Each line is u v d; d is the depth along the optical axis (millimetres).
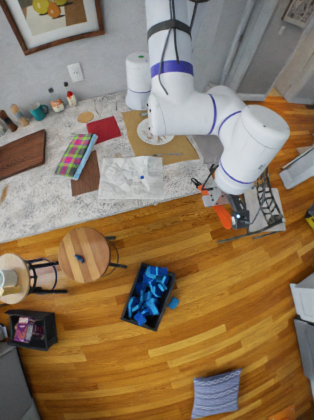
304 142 2117
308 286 1140
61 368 1109
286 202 1732
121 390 1066
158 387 1087
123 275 1452
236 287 1419
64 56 647
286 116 2308
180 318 1328
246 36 1229
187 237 1581
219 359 1179
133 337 1262
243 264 1494
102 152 797
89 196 718
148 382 1105
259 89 2149
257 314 1320
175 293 1406
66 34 542
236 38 861
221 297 1390
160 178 752
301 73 1958
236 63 1561
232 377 1029
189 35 262
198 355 1201
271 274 1453
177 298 1391
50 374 1073
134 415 968
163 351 1219
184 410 990
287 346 1174
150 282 1300
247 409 954
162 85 287
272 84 2037
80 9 459
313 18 997
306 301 1130
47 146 811
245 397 1008
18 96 739
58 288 1382
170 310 1353
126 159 780
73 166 741
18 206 694
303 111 2440
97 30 571
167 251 1534
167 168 772
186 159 789
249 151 266
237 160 299
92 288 1401
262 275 1452
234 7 593
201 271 1475
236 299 1380
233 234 1595
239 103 308
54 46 580
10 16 372
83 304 1346
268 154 253
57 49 599
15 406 710
